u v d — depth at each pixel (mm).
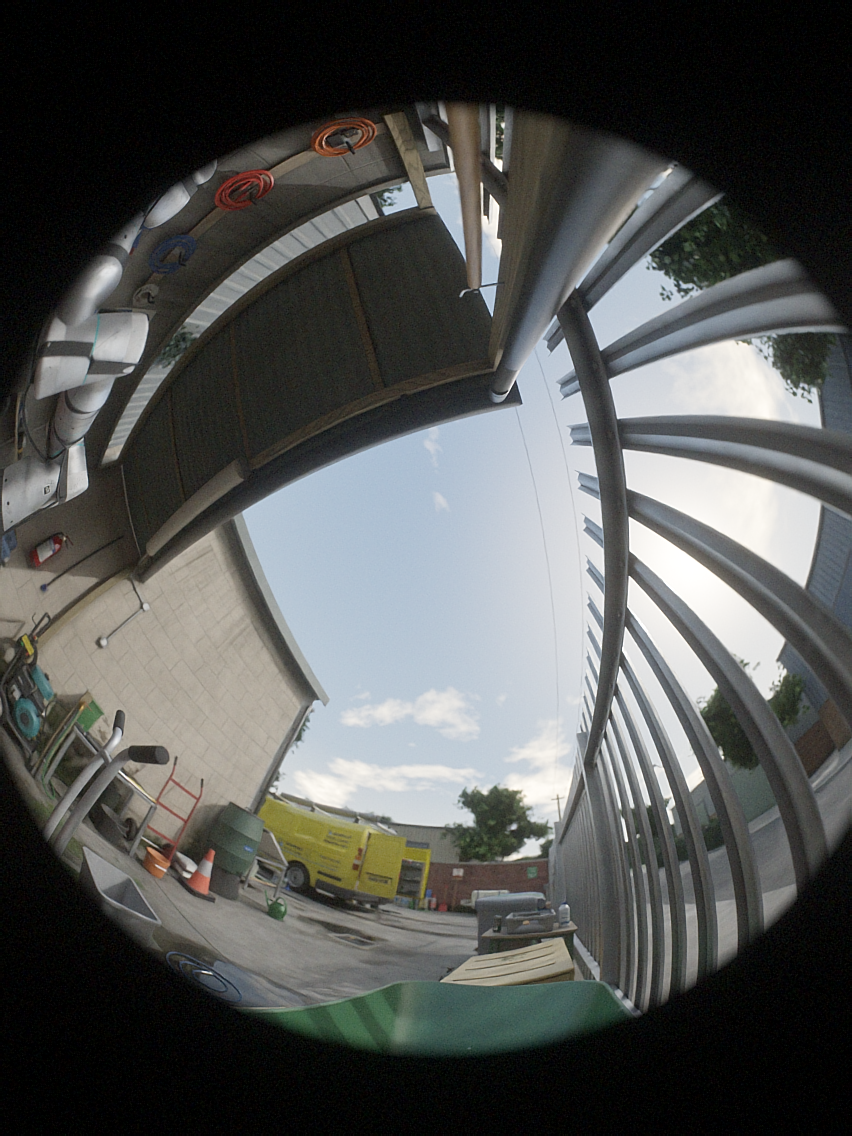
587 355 398
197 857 967
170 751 1422
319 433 1053
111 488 1205
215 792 1692
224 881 866
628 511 503
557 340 531
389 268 710
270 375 965
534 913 841
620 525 553
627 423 408
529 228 122
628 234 95
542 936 540
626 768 630
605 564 611
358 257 679
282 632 3387
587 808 1174
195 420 1092
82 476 187
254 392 1010
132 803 698
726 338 96
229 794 1847
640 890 283
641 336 240
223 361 936
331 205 310
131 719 1137
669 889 177
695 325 127
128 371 117
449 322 818
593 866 810
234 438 1116
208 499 1093
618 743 723
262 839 2178
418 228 583
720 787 190
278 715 3089
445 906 4258
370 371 936
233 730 2312
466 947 1180
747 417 127
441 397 888
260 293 730
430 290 761
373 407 969
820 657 73
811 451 61
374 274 728
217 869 928
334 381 972
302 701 3632
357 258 680
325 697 3907
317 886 2439
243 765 2231
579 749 1163
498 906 1003
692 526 306
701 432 219
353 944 873
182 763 1492
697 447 241
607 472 512
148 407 977
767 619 158
